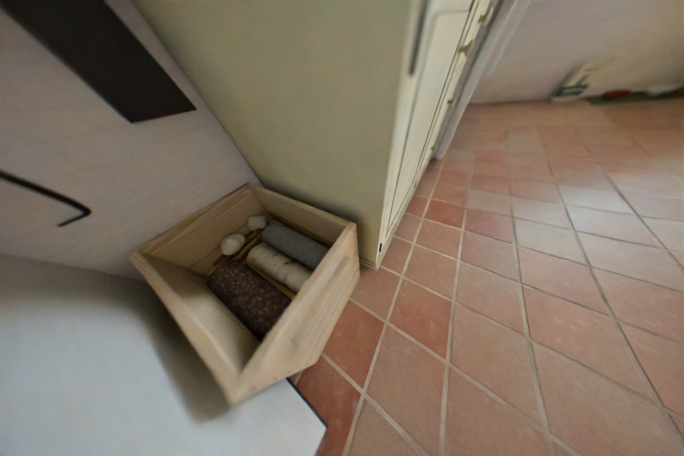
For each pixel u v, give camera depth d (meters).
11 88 0.259
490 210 0.837
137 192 0.366
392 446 0.395
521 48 1.645
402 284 0.628
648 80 1.521
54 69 0.273
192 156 0.417
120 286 0.339
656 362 0.462
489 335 0.506
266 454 0.224
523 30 1.584
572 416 0.409
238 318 0.356
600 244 0.670
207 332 0.246
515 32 1.607
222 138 0.456
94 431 0.157
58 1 0.244
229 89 0.316
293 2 0.174
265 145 0.390
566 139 1.207
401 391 0.445
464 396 0.432
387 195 0.316
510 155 1.157
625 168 0.941
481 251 0.690
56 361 0.185
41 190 0.274
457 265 0.659
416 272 0.654
